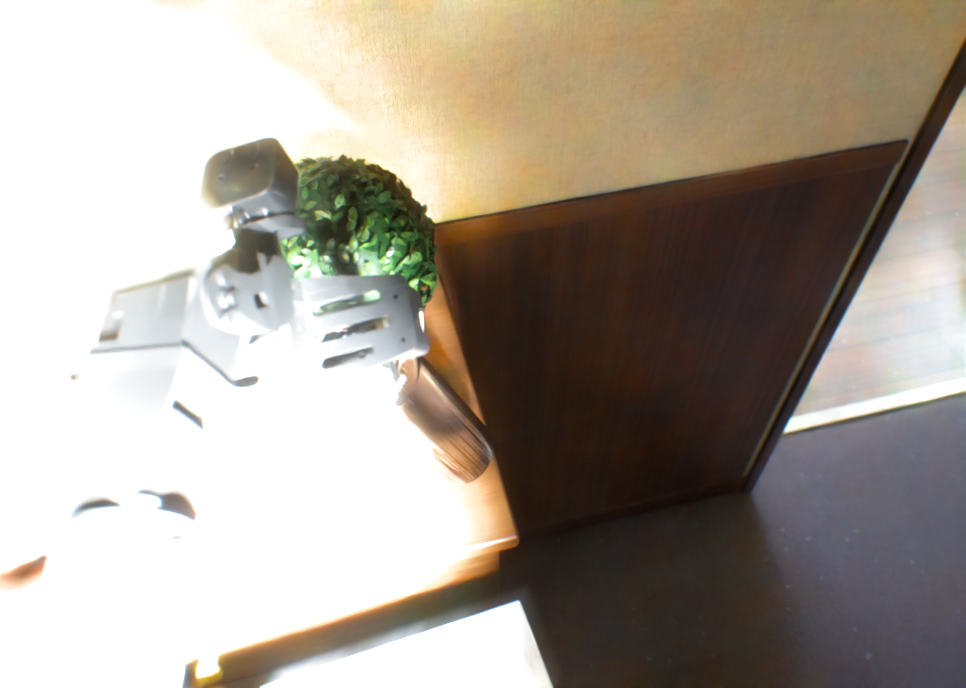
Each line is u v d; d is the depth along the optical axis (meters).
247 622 0.751
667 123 0.865
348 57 0.717
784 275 1.122
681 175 0.930
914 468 1.692
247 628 0.762
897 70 0.886
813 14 0.802
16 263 0.801
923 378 1.841
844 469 1.694
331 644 0.844
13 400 0.837
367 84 0.742
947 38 0.868
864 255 1.121
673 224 0.985
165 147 0.742
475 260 0.950
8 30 0.630
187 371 0.300
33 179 0.734
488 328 1.054
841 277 1.166
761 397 1.378
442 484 0.764
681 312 1.131
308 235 0.602
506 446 1.299
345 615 0.794
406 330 0.422
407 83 0.751
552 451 1.348
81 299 0.847
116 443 0.286
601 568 1.564
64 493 0.282
